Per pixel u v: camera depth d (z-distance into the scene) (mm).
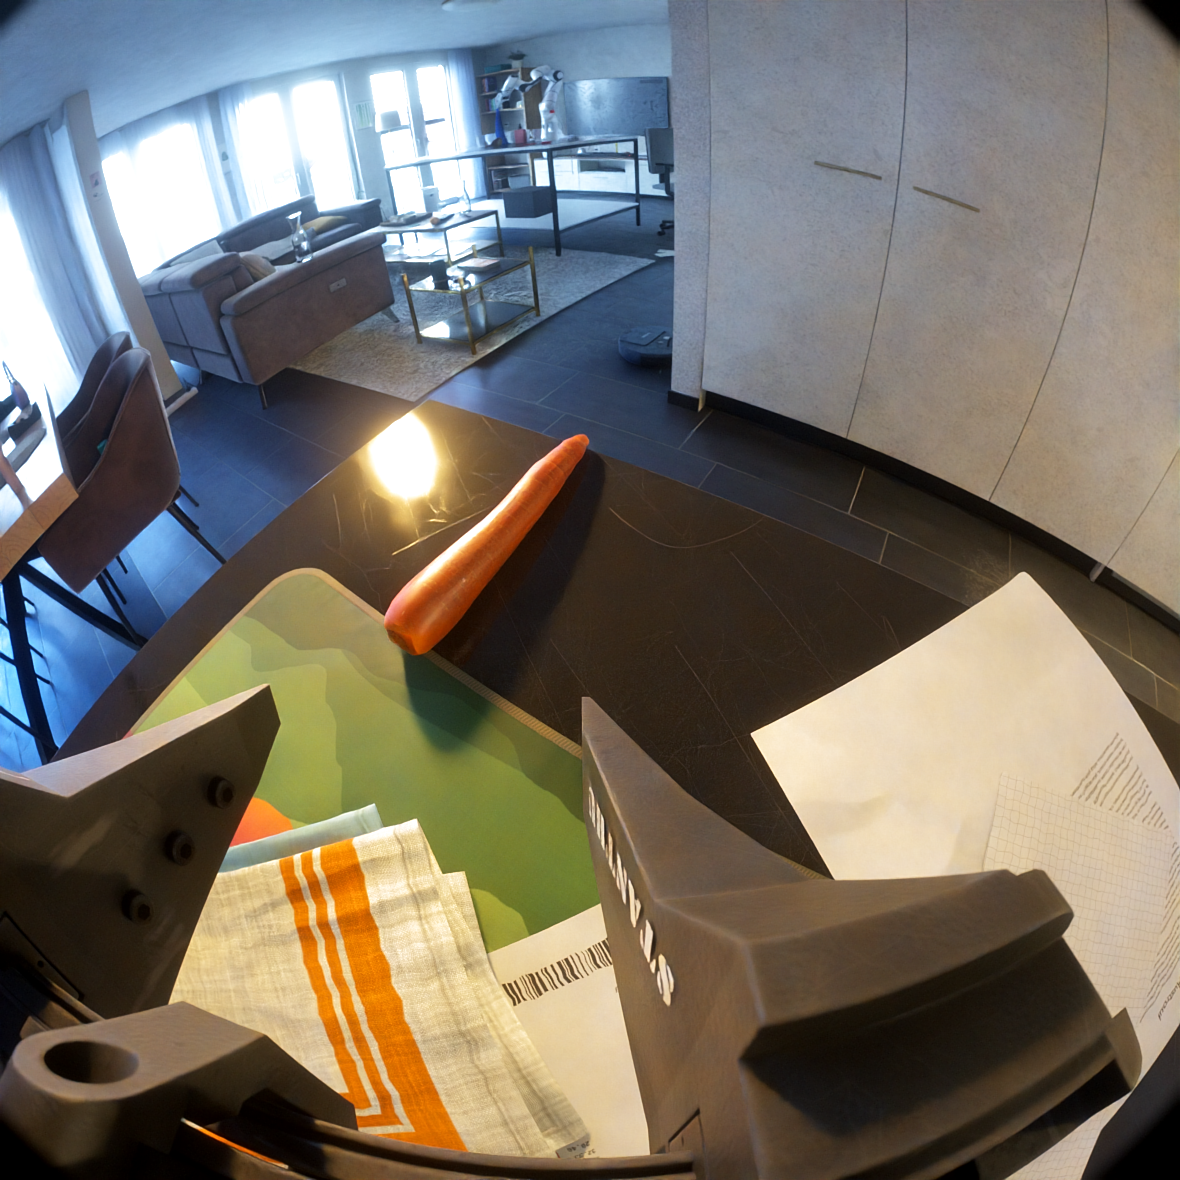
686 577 257
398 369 2353
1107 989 83
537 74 3010
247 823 179
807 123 971
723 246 1413
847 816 172
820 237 1214
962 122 705
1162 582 1014
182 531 1729
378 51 3403
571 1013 133
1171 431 773
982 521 1486
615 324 2512
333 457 1921
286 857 158
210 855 71
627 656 230
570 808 186
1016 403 1145
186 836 64
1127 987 77
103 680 1269
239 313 1922
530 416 1974
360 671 230
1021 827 151
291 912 145
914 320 1211
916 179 913
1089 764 159
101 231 1693
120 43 746
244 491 1847
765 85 940
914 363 1301
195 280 1787
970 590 1306
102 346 1437
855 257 1193
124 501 1027
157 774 62
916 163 878
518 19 3158
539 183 5656
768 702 210
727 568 259
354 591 264
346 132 4123
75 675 1280
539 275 3136
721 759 196
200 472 1997
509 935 154
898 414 1448
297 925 142
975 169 781
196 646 245
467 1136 93
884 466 1658
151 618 1439
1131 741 156
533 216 3613
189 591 1509
